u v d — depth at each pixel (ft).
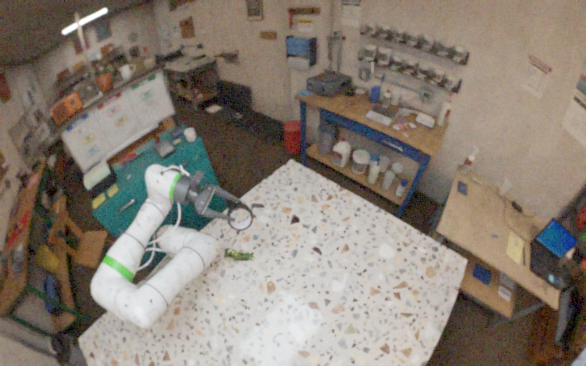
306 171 4.600
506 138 3.940
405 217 6.453
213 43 10.277
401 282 2.857
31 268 2.850
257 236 3.514
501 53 2.910
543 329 2.350
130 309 1.239
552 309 2.452
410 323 2.389
